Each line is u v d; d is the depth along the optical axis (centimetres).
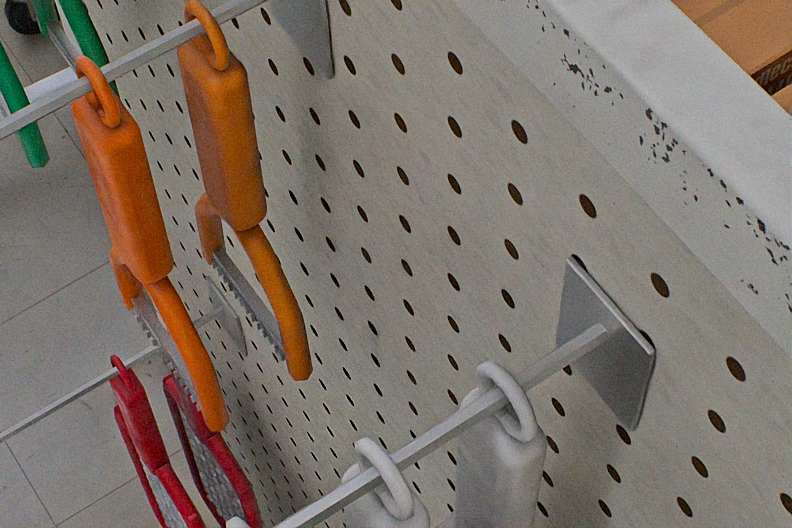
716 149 25.7
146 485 98.0
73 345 195.5
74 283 200.5
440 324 47.2
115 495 184.2
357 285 53.4
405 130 40.6
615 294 34.2
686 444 35.1
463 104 36.1
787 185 25.3
